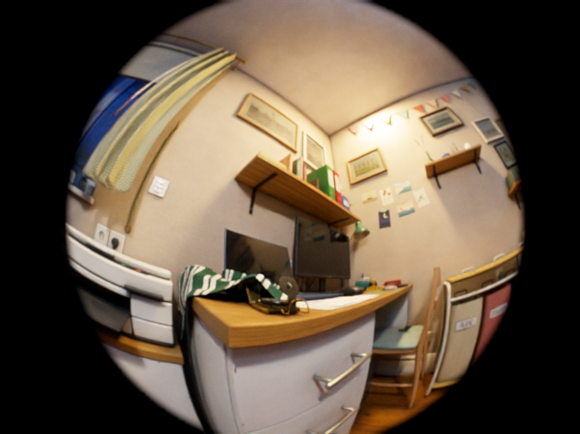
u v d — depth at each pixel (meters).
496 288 0.287
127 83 0.340
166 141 0.577
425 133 1.015
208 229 0.689
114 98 0.295
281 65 1.109
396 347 0.470
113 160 0.283
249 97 1.080
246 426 0.060
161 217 0.533
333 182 1.163
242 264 0.538
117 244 0.334
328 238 1.039
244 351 0.121
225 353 0.120
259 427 0.067
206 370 0.147
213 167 0.776
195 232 0.640
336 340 0.218
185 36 0.471
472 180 0.638
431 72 0.710
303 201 1.061
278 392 0.118
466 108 0.585
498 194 0.416
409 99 1.166
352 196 1.508
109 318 0.078
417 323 0.725
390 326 0.834
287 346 0.156
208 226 0.693
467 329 0.284
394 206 1.164
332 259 1.011
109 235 0.320
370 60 0.913
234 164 0.878
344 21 0.530
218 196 0.766
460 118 0.679
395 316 0.841
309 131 1.655
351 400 0.196
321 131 1.897
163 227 0.532
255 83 1.233
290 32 0.727
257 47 0.876
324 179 1.142
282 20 0.581
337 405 0.164
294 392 0.131
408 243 0.998
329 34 0.718
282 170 0.787
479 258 0.511
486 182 0.521
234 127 0.934
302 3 0.366
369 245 1.242
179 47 0.525
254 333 0.116
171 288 0.234
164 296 0.217
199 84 0.644
